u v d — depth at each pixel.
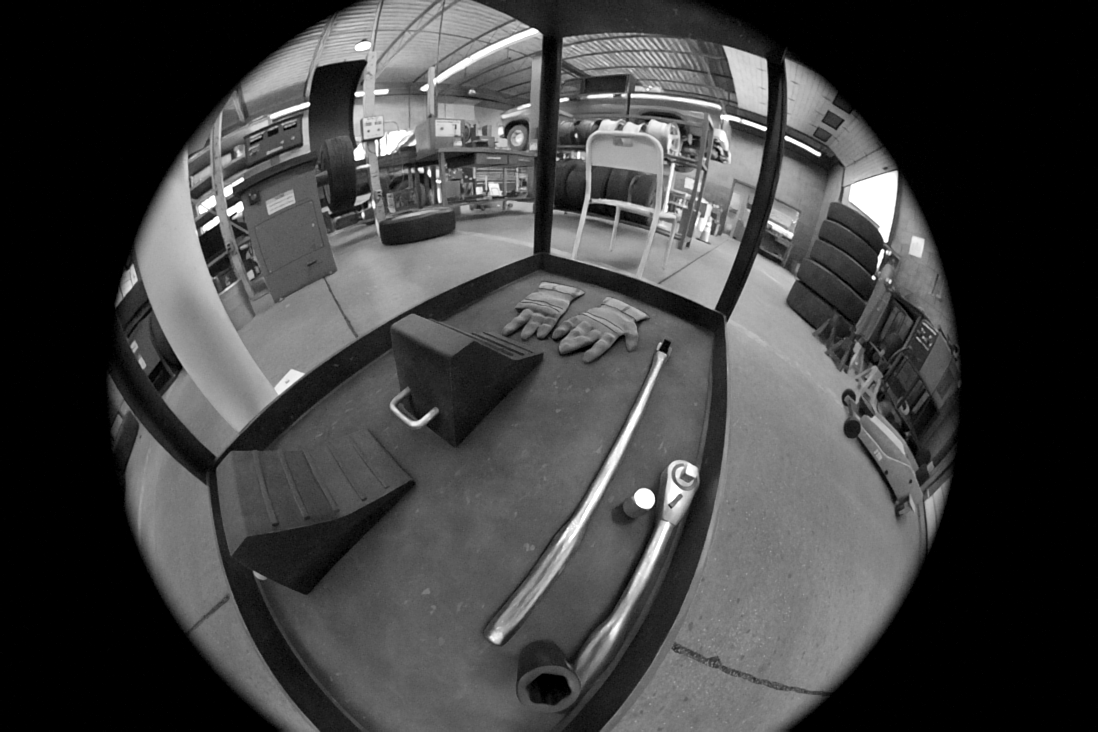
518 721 0.071
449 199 2.174
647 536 0.192
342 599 0.128
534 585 0.150
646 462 0.248
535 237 0.566
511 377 0.298
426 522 0.196
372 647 0.103
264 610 0.077
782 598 0.194
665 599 0.136
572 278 0.603
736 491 0.375
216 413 0.411
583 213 1.078
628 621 0.129
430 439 0.260
